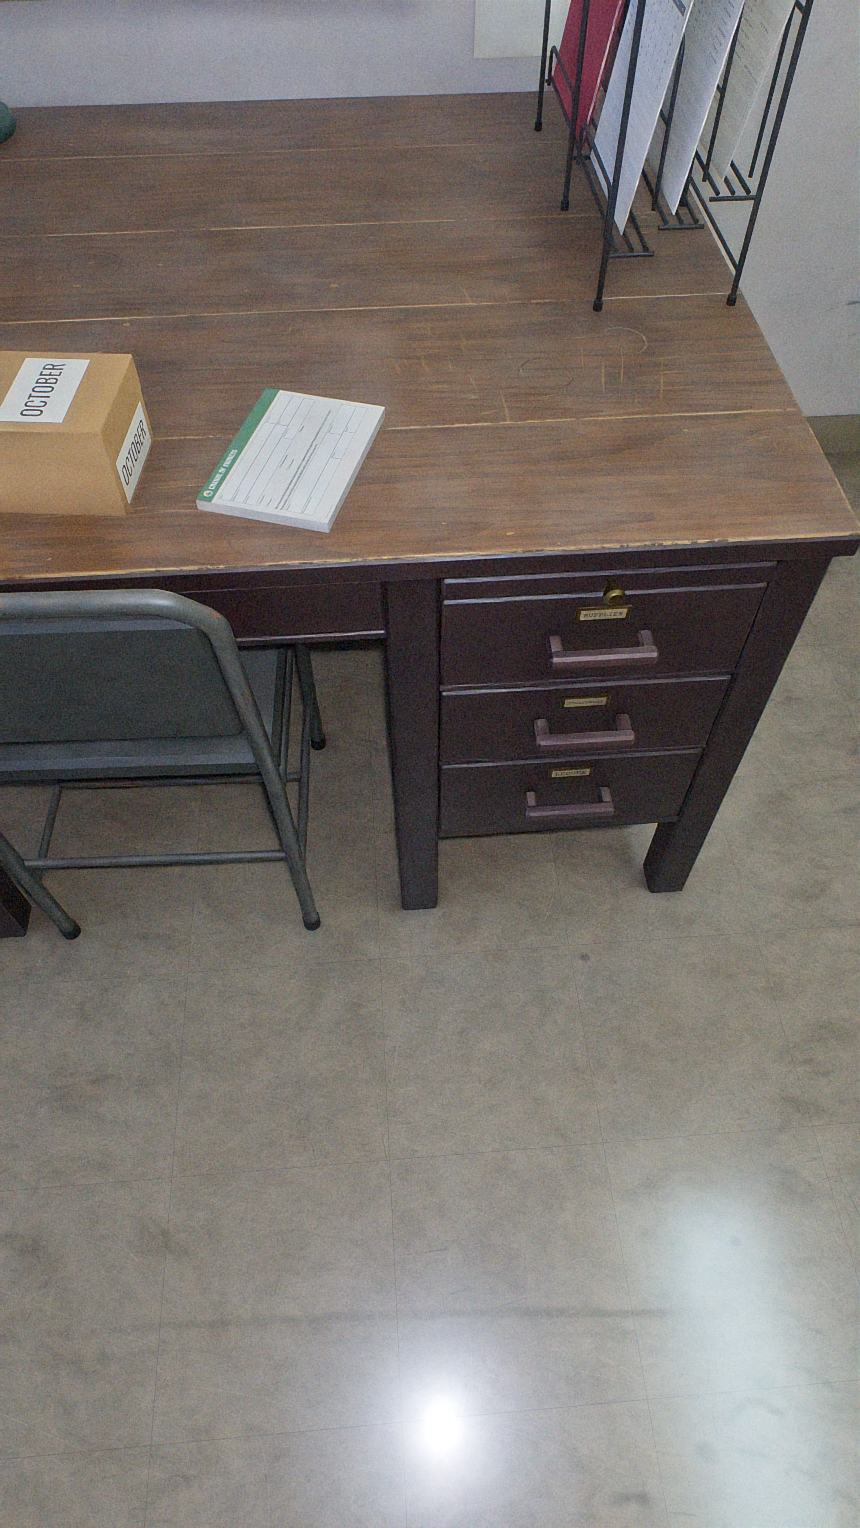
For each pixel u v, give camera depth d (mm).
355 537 946
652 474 1003
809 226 1839
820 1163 1339
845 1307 1236
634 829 1660
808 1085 1402
